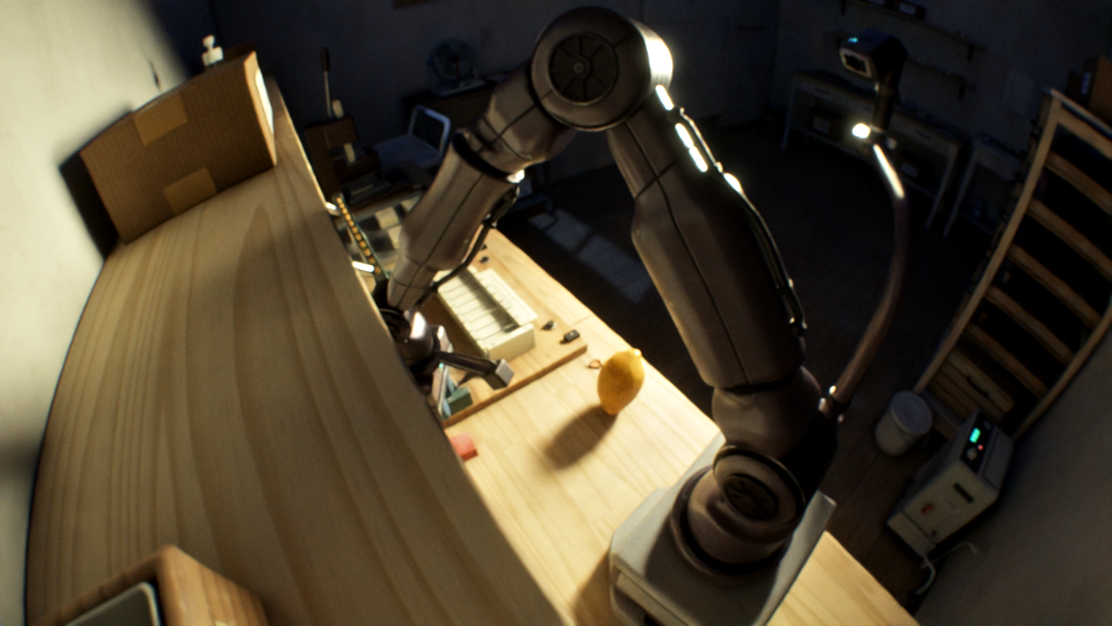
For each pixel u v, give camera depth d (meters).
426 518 0.115
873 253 2.454
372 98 2.126
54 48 0.169
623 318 2.144
